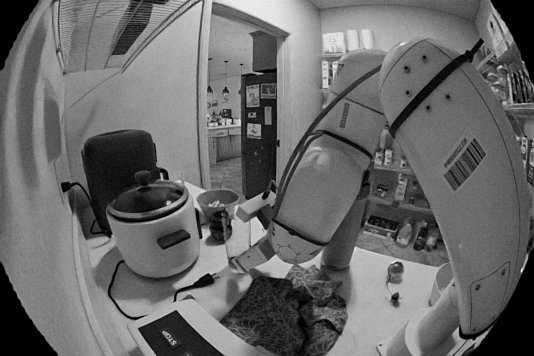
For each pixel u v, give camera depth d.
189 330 0.211
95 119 0.662
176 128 1.029
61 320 0.056
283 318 0.298
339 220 0.209
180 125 1.045
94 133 0.671
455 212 0.066
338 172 0.193
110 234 0.514
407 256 1.527
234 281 0.416
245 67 6.096
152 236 0.348
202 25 0.963
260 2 1.269
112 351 0.107
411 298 0.290
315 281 0.349
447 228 0.072
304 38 1.843
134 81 0.777
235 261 0.369
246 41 3.534
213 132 4.309
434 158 0.074
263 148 2.559
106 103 0.690
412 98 0.078
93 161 0.457
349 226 0.397
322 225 0.210
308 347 0.220
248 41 3.538
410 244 1.699
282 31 1.550
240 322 0.300
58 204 0.273
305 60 1.918
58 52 0.227
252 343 0.251
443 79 0.059
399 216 1.994
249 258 0.343
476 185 0.053
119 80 0.713
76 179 0.620
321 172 0.196
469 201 0.057
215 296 0.365
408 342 0.142
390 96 0.093
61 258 0.171
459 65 0.051
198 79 1.058
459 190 0.062
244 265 0.358
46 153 0.232
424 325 0.143
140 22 0.324
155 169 0.651
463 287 0.055
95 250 0.422
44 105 0.205
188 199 0.458
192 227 0.444
